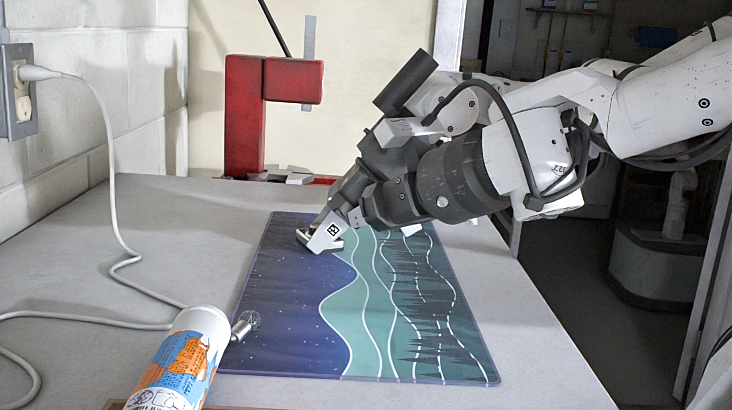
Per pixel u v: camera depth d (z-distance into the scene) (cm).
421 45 170.0
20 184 87.5
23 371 54.2
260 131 149.3
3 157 82.2
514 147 59.6
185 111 171.3
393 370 58.5
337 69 171.4
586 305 302.0
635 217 463.9
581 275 340.4
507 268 87.1
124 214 97.4
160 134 150.3
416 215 69.2
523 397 56.2
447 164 64.7
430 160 67.2
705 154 51.3
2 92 73.5
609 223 443.2
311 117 174.8
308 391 54.6
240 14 167.2
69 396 51.3
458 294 76.6
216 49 169.5
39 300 67.3
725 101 48.5
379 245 91.6
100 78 112.0
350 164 178.6
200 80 171.7
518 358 62.9
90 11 105.9
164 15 146.7
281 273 78.8
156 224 94.0
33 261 77.3
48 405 49.9
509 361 62.2
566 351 65.1
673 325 287.3
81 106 104.9
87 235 87.4
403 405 53.6
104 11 111.8
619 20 473.1
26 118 77.6
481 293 78.1
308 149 177.3
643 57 480.7
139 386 45.3
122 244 81.7
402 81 81.3
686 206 306.6
